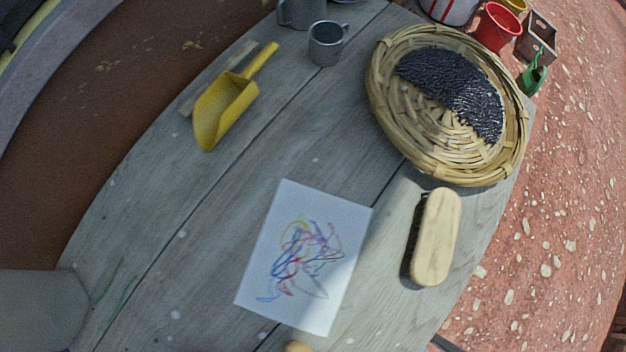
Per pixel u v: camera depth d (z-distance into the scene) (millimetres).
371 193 402
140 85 412
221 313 348
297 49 483
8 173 226
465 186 369
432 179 409
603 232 1032
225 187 405
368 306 353
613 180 1140
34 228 313
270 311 350
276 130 432
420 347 330
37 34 171
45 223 339
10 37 168
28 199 282
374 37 494
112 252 369
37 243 330
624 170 1164
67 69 259
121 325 331
